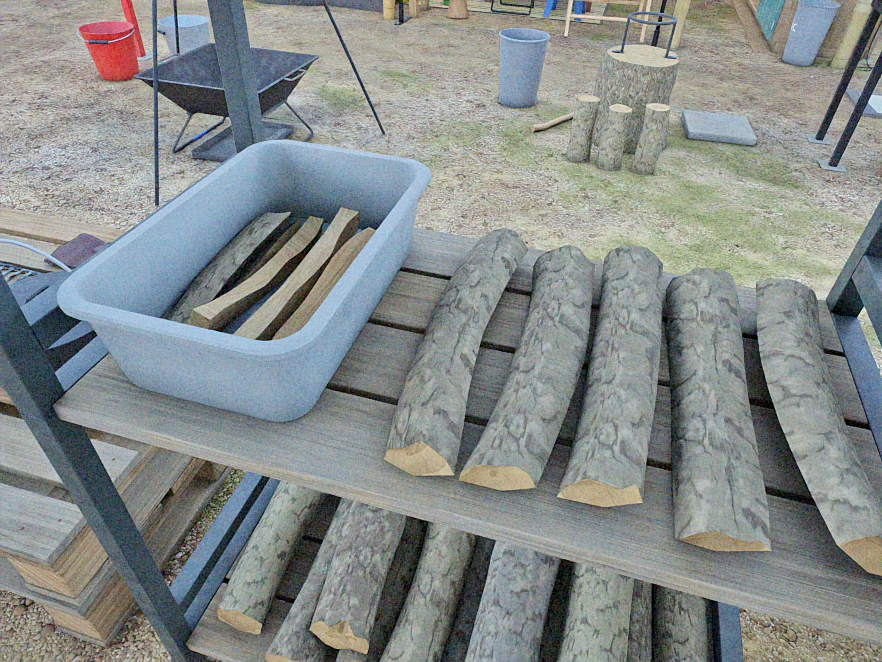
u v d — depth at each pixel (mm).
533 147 2763
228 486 1293
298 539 1010
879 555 451
